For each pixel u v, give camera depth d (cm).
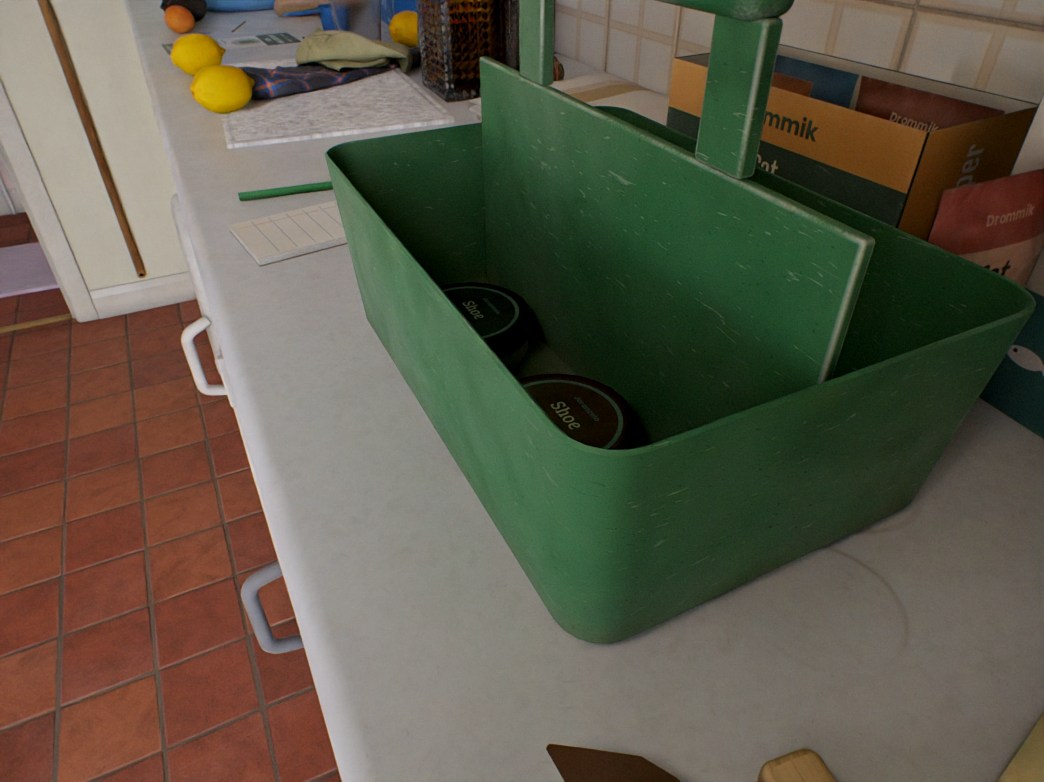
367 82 94.8
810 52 48.6
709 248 26.5
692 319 28.7
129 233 212.1
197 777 110.4
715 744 23.6
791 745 23.6
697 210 26.6
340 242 54.7
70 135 194.5
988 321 27.8
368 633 27.1
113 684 123.0
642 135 28.5
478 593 28.5
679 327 29.7
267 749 113.9
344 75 93.2
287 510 32.3
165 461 169.2
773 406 20.7
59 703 120.4
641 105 71.8
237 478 164.4
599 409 33.6
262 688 122.4
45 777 110.4
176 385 194.0
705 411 29.6
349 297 48.2
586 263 35.4
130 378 197.0
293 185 65.3
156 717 118.2
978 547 30.4
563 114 33.5
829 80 45.0
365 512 32.1
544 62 34.0
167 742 114.8
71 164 198.2
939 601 28.2
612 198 31.6
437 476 34.0
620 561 22.3
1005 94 54.3
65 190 200.9
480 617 27.6
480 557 30.0
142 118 200.0
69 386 194.0
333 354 42.6
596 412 33.4
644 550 22.4
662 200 28.4
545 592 26.4
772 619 27.5
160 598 137.4
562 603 25.1
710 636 26.9
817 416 22.3
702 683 25.4
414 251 45.5
